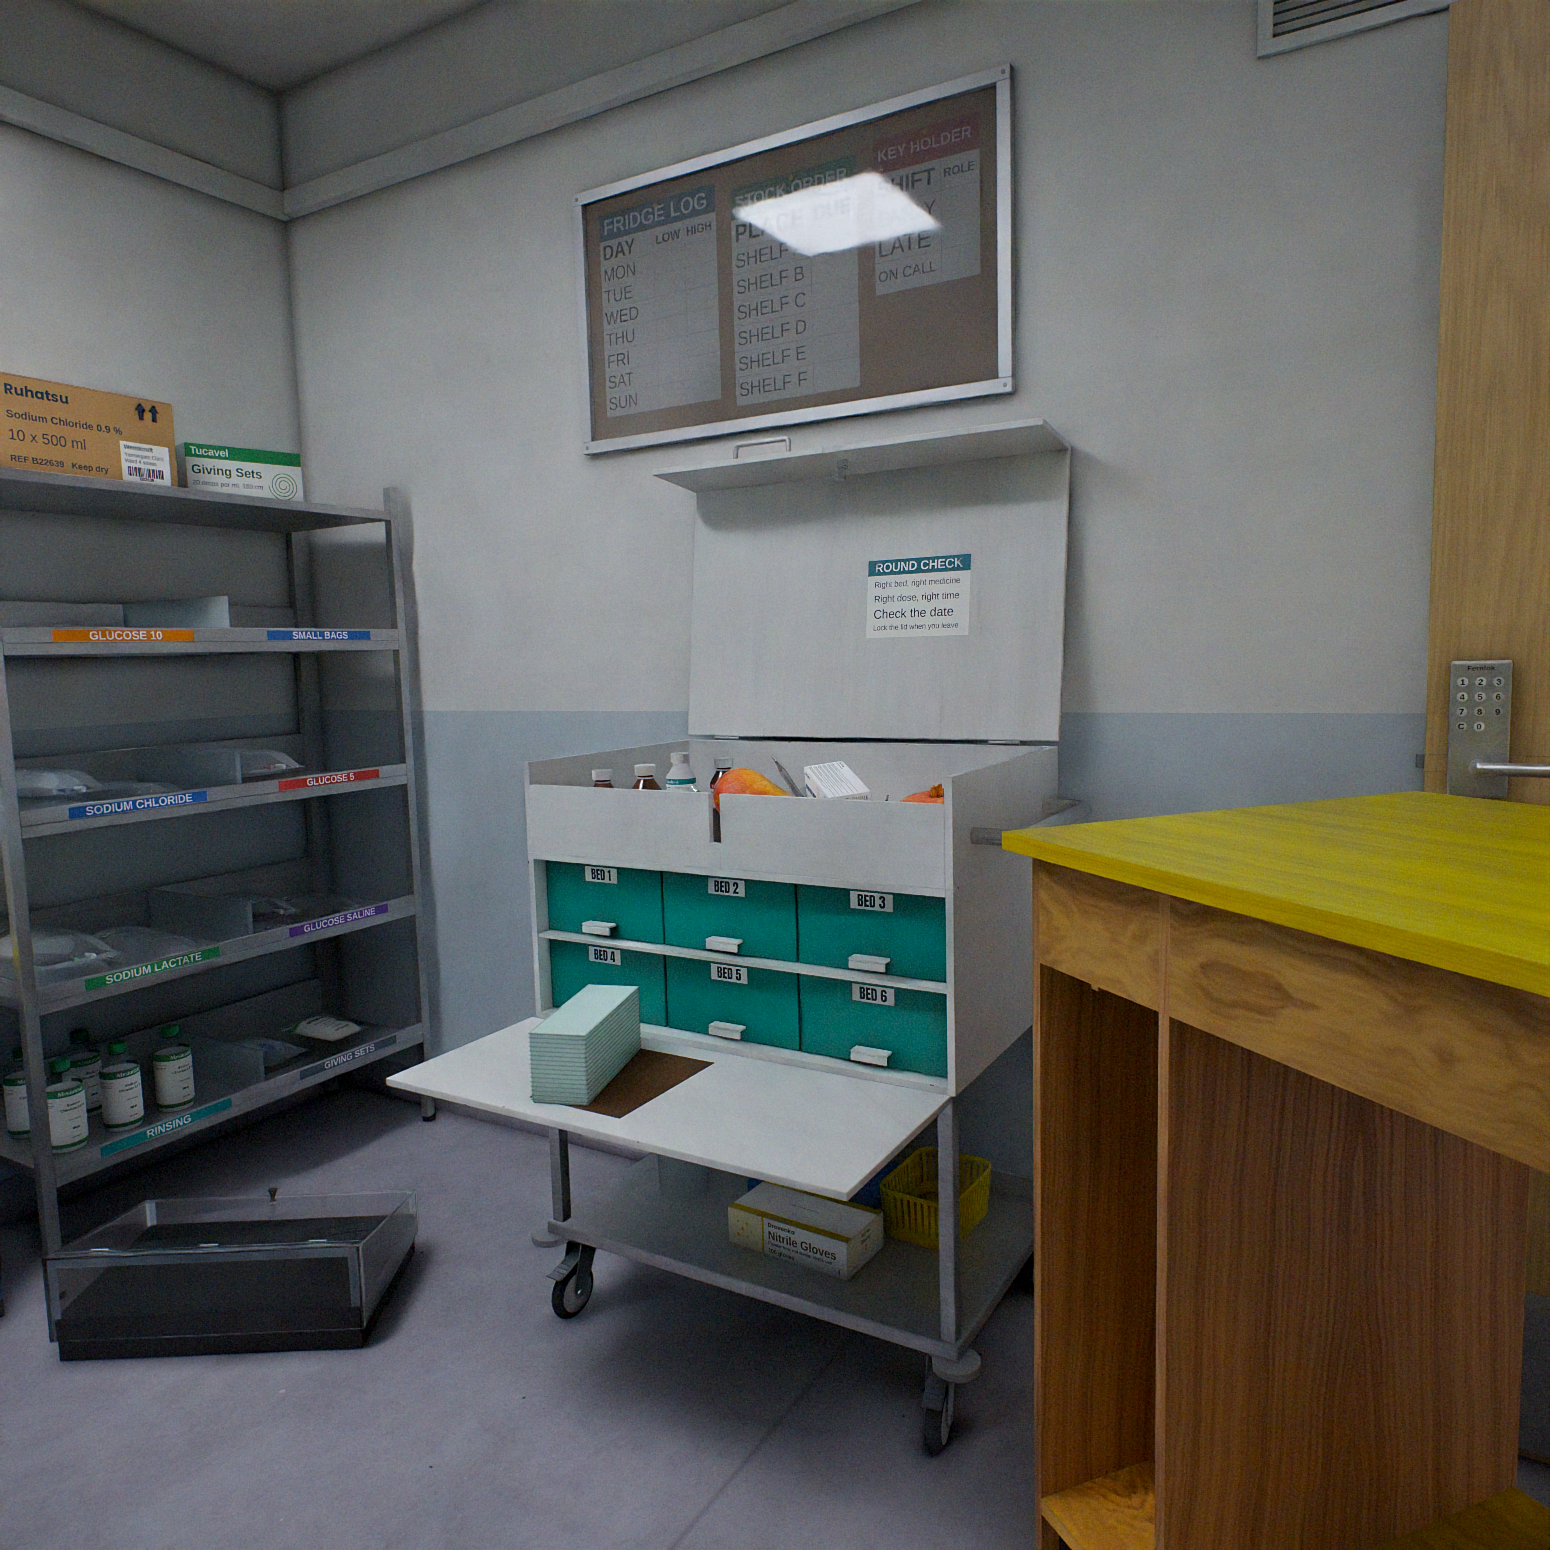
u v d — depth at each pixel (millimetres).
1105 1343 1390
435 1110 3034
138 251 2660
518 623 2717
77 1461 1723
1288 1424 1216
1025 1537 1525
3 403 2115
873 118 2106
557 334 2565
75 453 2232
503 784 2798
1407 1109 861
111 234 2605
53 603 2502
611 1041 1688
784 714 2278
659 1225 2031
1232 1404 1182
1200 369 1879
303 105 2912
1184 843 1192
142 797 2283
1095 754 2036
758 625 2314
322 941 3118
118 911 2645
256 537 2945
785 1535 1540
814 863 1690
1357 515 1784
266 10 2575
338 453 2981
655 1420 1779
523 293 2604
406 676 2854
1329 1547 1257
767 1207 1953
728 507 2357
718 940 1804
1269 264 1811
